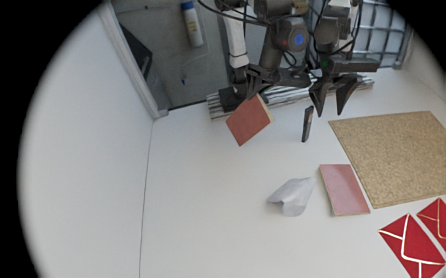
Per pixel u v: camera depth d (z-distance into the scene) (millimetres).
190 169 715
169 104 1703
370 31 1407
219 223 578
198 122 874
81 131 417
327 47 445
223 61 1622
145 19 1248
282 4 405
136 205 600
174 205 632
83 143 417
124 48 665
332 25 413
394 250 470
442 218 494
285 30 407
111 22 582
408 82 906
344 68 414
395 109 788
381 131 714
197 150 770
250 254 516
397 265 450
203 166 717
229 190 642
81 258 335
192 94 1799
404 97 833
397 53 1499
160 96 1479
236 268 499
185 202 634
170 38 1393
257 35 1591
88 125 447
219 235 556
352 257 479
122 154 586
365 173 614
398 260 456
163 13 1248
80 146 405
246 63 732
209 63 1611
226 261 512
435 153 626
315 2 1726
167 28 1334
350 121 763
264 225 558
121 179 550
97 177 445
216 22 1375
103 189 458
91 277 345
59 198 319
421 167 600
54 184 313
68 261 302
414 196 545
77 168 383
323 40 428
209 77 1707
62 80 367
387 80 927
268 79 496
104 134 510
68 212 333
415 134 688
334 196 562
